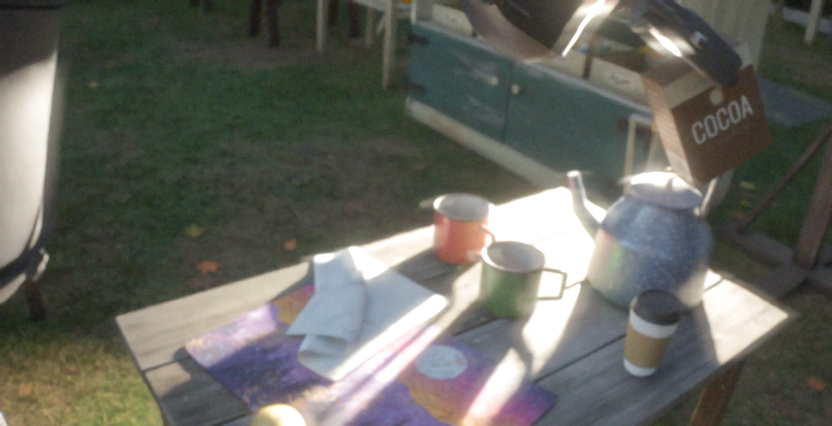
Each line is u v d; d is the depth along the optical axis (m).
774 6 6.904
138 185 2.476
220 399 0.792
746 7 2.205
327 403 0.799
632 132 0.998
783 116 3.808
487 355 0.905
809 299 2.075
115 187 2.446
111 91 3.391
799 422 1.567
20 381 1.511
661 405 0.830
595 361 0.904
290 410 0.715
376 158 2.834
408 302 0.993
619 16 2.154
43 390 1.491
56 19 0.172
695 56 0.580
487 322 0.976
